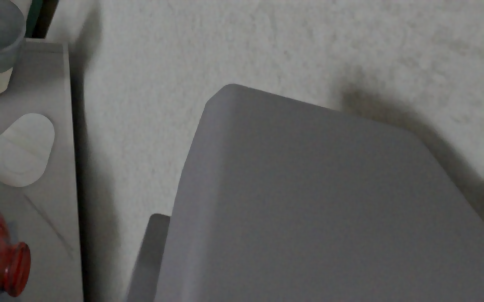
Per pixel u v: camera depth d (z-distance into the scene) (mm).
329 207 98
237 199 95
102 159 423
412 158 115
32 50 514
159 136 310
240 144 106
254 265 86
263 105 119
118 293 353
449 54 130
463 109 125
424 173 112
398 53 145
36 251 391
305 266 88
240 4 233
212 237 88
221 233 89
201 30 269
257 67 214
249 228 91
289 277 86
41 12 864
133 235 336
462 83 126
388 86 147
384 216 99
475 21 124
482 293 90
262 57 211
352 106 160
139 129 345
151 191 313
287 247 90
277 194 97
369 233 95
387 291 87
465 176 123
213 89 249
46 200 420
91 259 425
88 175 461
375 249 93
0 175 418
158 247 162
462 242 98
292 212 95
